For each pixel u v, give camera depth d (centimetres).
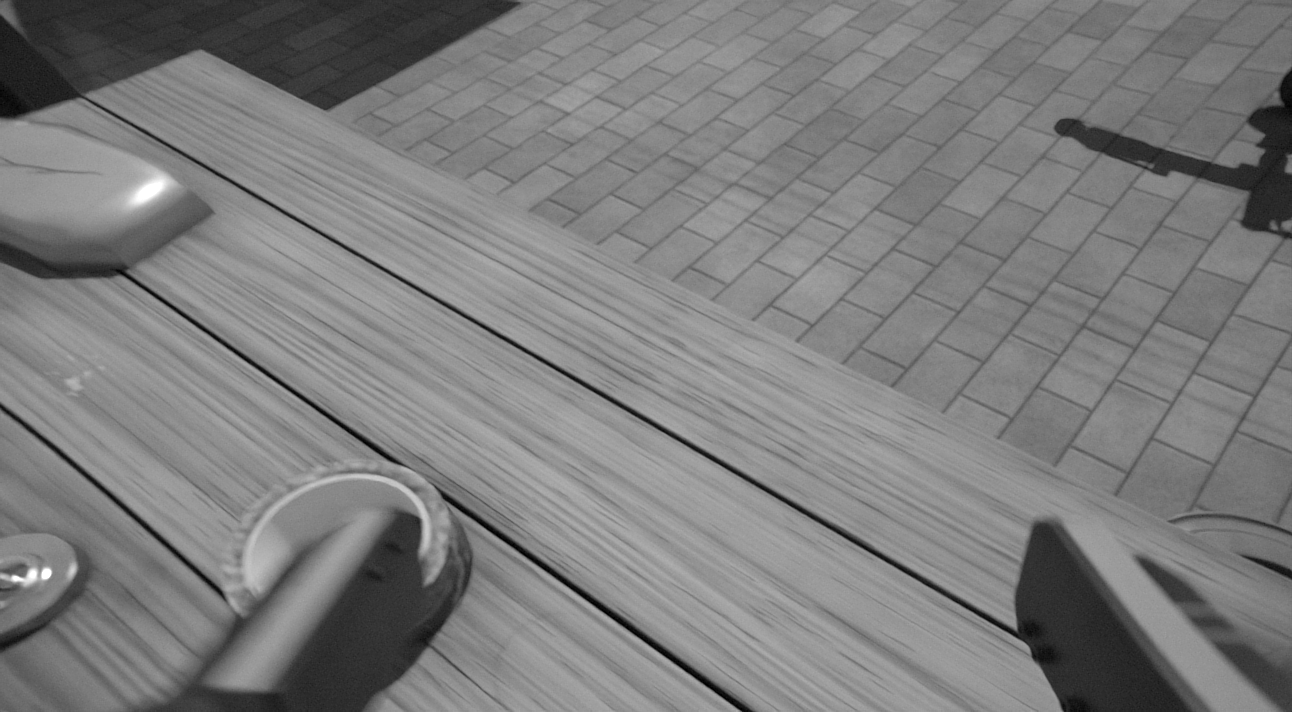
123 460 48.2
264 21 226.6
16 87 87.2
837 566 42.8
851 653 40.0
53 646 41.4
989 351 146.3
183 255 59.3
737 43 214.0
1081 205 170.4
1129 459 131.4
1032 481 45.8
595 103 198.5
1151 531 43.7
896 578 42.4
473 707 38.8
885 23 218.4
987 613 41.1
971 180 176.4
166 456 48.3
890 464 46.7
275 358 52.9
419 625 39.2
